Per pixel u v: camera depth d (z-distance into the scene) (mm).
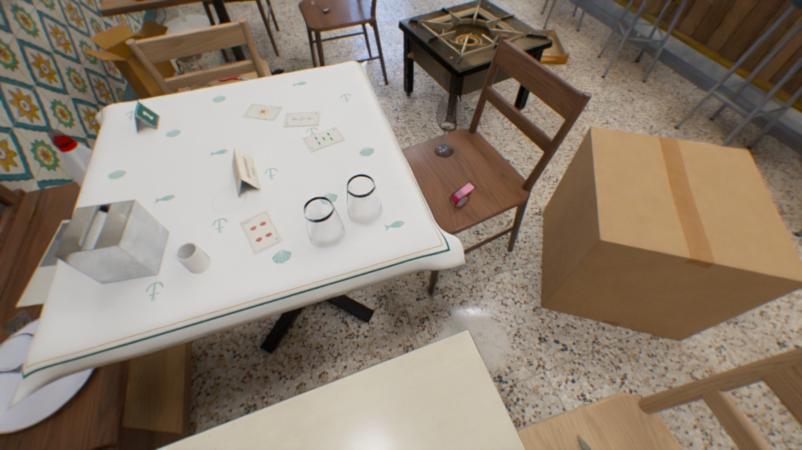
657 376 1201
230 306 608
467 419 499
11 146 1201
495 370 1220
